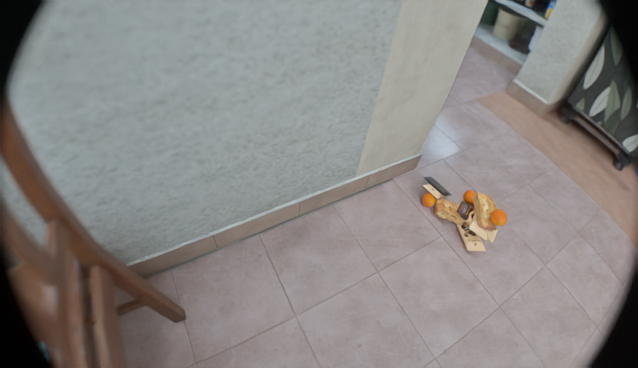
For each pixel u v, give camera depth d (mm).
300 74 637
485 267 1000
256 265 940
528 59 1649
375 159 1070
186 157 644
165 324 791
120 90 468
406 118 975
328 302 882
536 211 1192
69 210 389
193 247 890
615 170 1447
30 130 423
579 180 1353
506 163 1379
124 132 526
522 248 1063
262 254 967
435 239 1063
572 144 1554
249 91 604
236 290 881
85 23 370
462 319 874
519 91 1766
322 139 835
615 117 1359
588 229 1148
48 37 351
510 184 1286
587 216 1197
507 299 926
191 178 695
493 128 1562
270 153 770
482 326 861
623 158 1389
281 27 537
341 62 668
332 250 999
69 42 375
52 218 360
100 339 391
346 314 862
